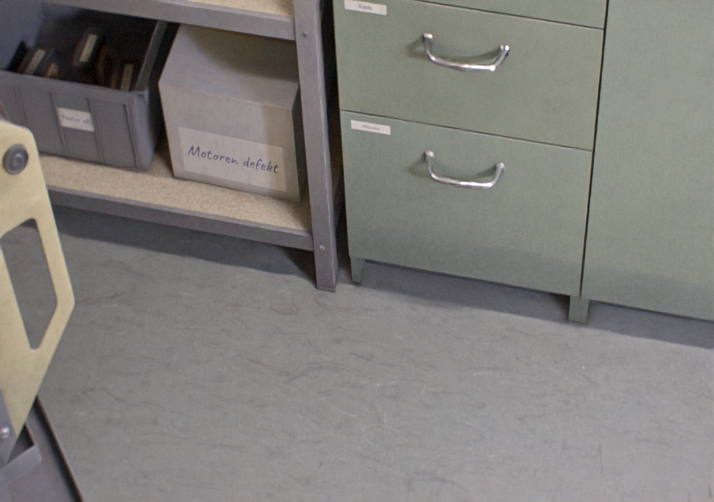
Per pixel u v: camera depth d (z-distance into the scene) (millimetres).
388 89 2320
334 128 2725
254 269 2695
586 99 2249
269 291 2667
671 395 2538
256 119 2511
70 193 2642
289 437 2494
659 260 2450
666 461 2464
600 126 2280
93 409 2525
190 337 2611
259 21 2276
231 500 2426
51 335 1914
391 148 2405
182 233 2743
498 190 2419
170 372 2569
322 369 2572
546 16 2159
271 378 2561
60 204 2668
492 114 2310
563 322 2626
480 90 2282
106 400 2536
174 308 2646
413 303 2651
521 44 2204
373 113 2361
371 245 2572
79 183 2653
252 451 2479
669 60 2166
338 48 2284
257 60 2541
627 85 2214
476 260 2543
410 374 2565
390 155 2416
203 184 2650
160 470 2458
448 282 2677
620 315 2634
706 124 2233
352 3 2217
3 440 1964
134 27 2860
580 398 2536
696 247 2412
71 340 2607
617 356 2584
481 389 2547
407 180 2447
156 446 2484
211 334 2614
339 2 2222
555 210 2422
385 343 2602
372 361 2581
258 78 2517
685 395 2537
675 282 2478
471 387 2550
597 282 2517
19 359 1899
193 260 2708
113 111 2580
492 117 2314
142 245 2728
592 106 2256
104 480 2446
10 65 2761
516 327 2620
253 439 2492
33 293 2666
